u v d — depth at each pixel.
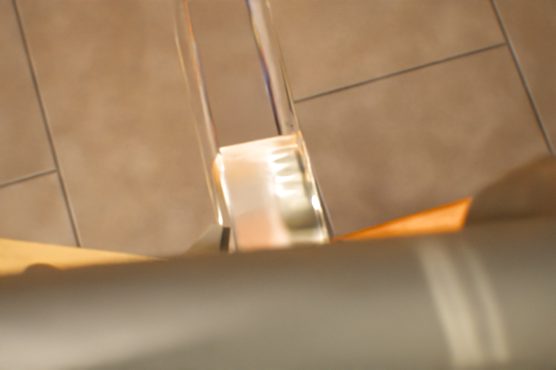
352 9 1.638
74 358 0.059
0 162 1.563
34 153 1.568
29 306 0.060
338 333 0.054
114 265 0.060
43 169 1.562
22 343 0.060
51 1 1.631
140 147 1.574
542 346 0.052
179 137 1.580
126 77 1.602
